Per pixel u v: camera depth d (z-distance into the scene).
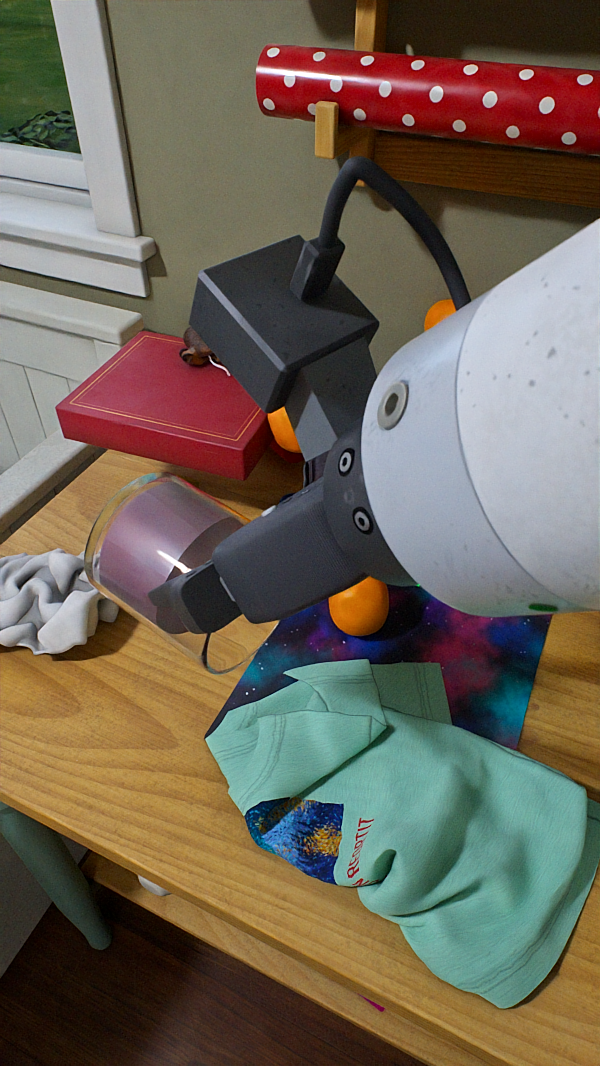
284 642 0.597
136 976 1.067
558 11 0.523
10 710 0.549
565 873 0.437
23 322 0.886
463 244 0.664
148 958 1.085
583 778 0.509
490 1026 0.397
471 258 0.670
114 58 0.696
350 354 0.206
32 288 0.892
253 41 0.629
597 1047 0.390
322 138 0.550
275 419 0.604
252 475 0.770
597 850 0.468
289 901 0.446
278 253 0.210
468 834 0.450
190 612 0.222
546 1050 0.389
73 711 0.548
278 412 0.602
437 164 0.616
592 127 0.479
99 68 0.696
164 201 0.776
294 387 0.202
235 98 0.669
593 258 0.111
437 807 0.444
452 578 0.154
